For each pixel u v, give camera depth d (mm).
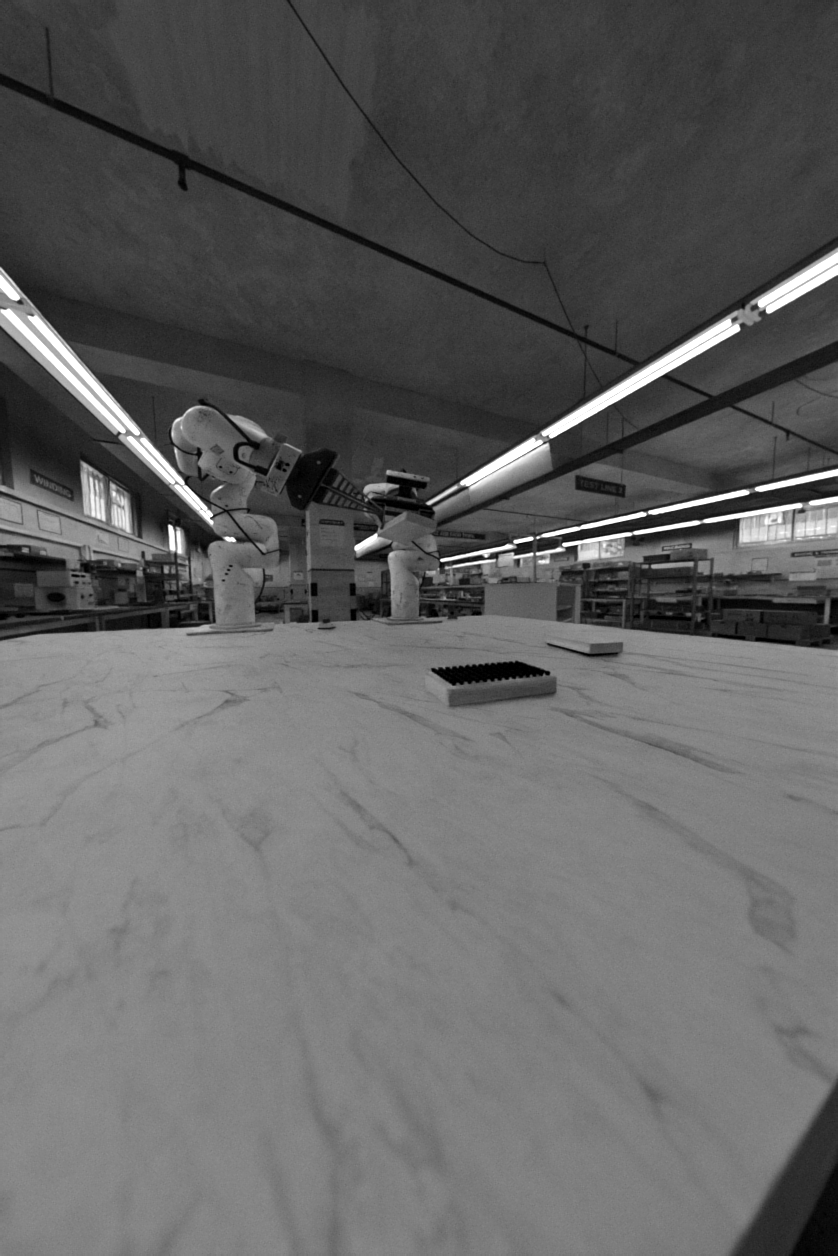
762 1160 56
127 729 236
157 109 1205
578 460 3609
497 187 1443
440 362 2541
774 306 1398
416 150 1321
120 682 361
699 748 204
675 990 80
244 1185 54
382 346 2373
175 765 187
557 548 4538
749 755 195
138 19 1016
